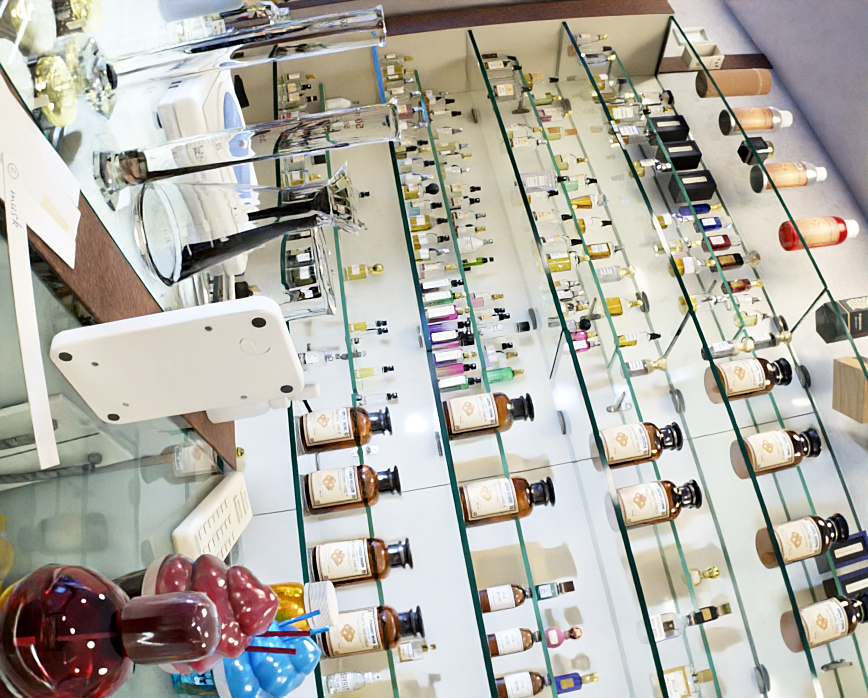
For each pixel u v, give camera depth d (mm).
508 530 1511
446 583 1457
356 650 1201
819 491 1535
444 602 1438
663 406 1646
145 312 455
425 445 1606
